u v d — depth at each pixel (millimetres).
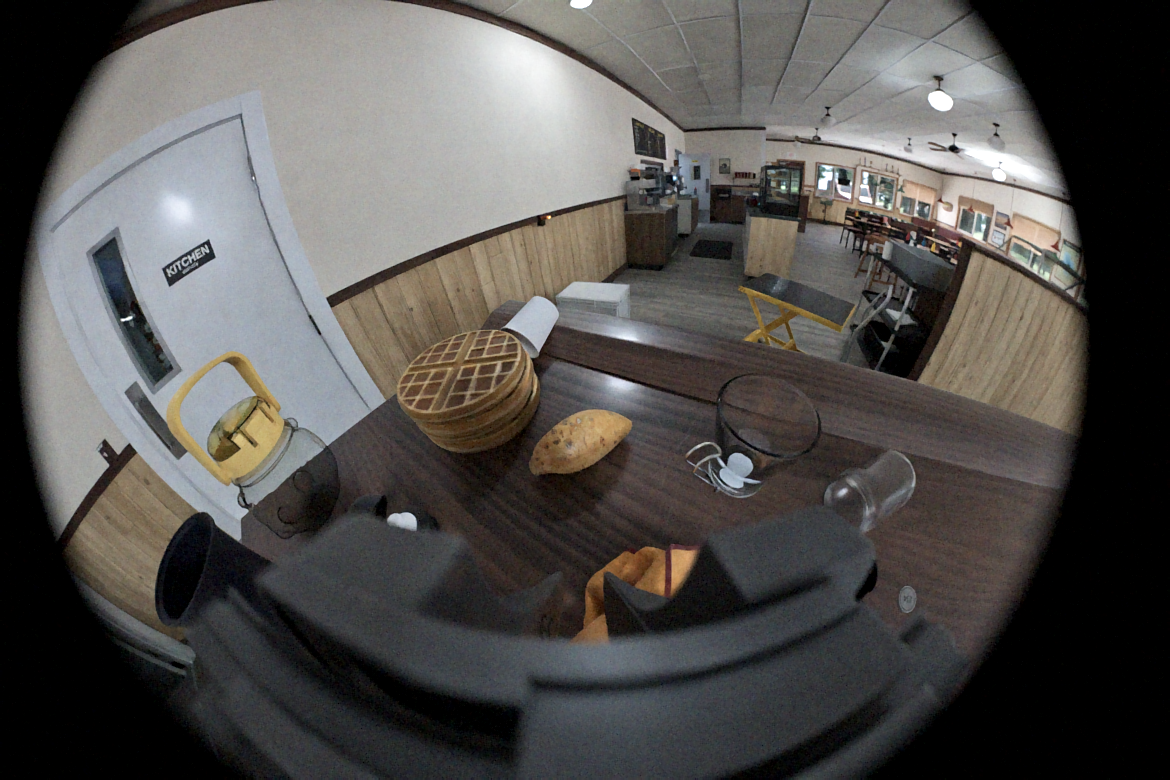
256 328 767
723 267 3494
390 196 1158
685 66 2153
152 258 299
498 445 289
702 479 172
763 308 2349
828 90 1685
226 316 642
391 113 993
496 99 1469
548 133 1972
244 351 730
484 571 173
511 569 174
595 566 168
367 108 886
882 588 61
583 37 1614
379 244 1186
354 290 1124
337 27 541
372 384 1287
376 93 884
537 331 395
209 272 544
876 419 169
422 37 900
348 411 1203
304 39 460
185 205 376
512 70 1472
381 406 383
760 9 786
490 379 283
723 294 2754
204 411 568
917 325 863
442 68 1089
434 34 939
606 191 2999
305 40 467
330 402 1114
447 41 1021
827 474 166
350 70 723
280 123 595
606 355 380
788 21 785
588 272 3022
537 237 2185
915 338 809
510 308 550
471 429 259
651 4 1065
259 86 430
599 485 230
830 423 200
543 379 381
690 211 4975
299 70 535
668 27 1369
